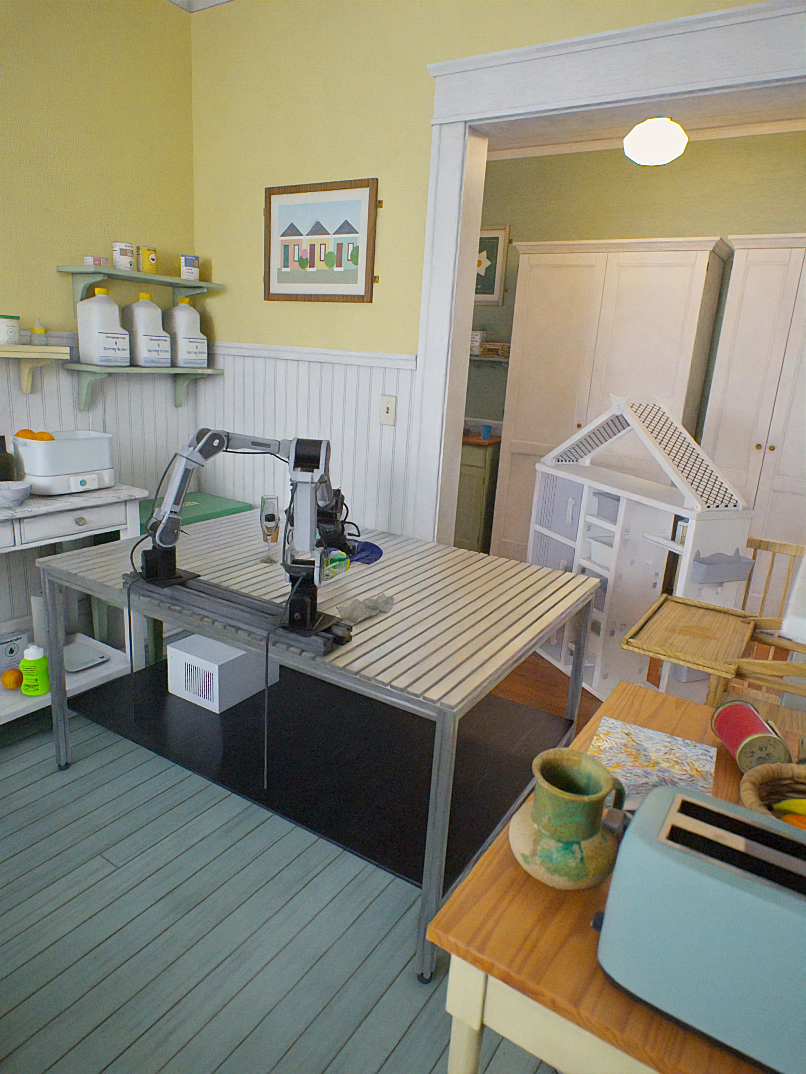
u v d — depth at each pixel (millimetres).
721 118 3830
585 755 949
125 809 2138
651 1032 730
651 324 3935
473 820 1839
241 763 2021
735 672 1591
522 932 846
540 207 4639
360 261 2639
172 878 1878
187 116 2958
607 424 3047
